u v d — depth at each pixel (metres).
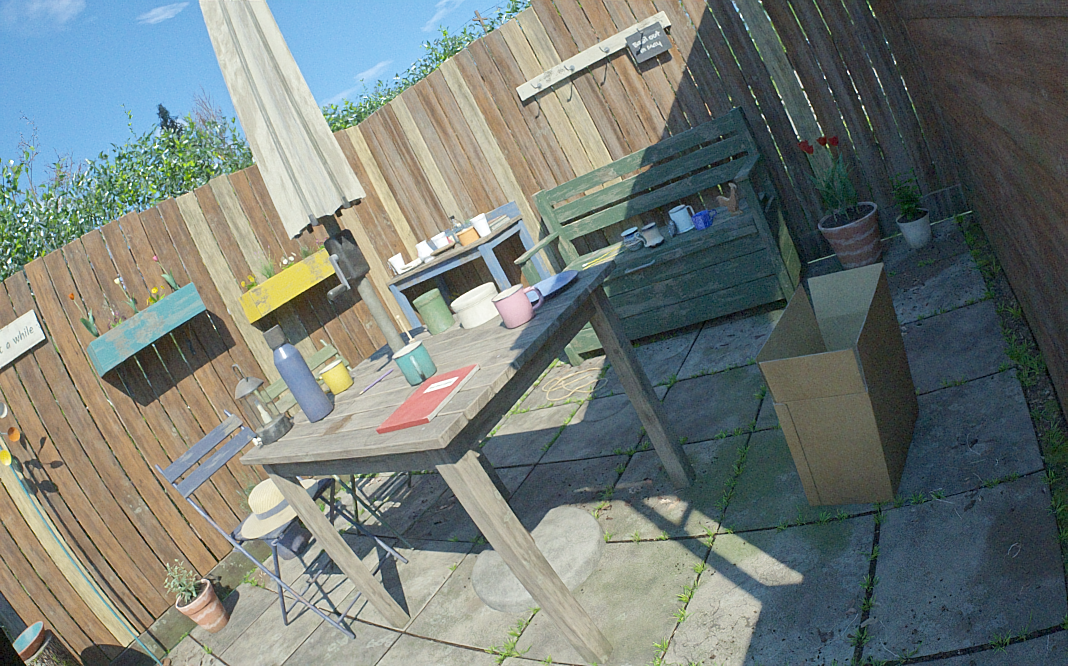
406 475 2.808
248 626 1.910
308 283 3.028
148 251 2.429
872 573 1.070
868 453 1.209
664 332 3.039
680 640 1.168
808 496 1.367
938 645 0.789
